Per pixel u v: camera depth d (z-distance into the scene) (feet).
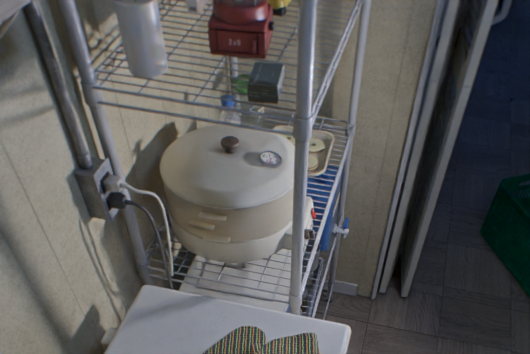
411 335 7.369
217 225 3.789
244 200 3.666
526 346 7.329
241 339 3.419
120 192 3.528
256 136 4.033
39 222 2.930
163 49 2.958
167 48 3.966
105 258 3.722
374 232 6.768
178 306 3.582
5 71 2.453
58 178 3.009
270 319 3.544
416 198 7.282
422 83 5.106
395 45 4.922
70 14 2.642
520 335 7.441
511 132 10.511
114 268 3.882
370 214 6.553
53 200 3.007
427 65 4.993
